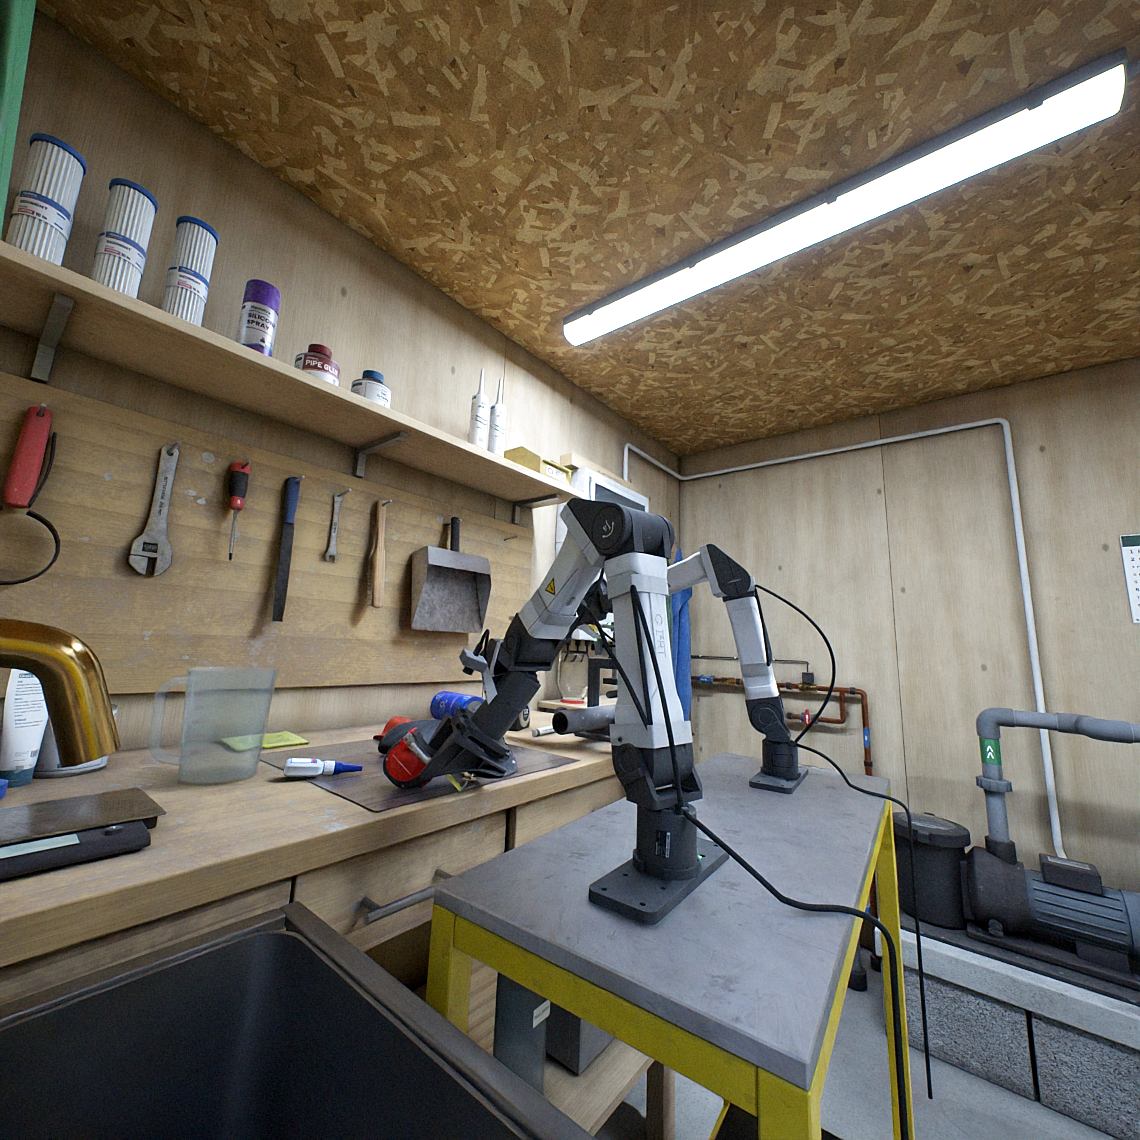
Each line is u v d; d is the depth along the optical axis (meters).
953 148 1.020
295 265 1.213
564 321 1.660
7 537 0.802
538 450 1.870
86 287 0.729
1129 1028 1.214
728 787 0.869
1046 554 1.809
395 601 1.336
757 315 1.620
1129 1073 1.209
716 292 1.524
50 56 0.898
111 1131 0.356
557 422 1.974
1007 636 1.839
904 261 1.374
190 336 0.830
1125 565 1.679
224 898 0.503
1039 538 1.827
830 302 1.546
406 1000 0.360
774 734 0.922
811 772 1.006
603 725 1.166
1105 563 1.712
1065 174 1.111
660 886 0.476
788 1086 0.294
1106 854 1.605
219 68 0.973
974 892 1.509
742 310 1.599
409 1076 0.325
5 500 0.780
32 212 0.757
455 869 0.721
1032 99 0.943
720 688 2.471
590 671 1.281
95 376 0.911
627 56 0.924
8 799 0.626
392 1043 0.341
